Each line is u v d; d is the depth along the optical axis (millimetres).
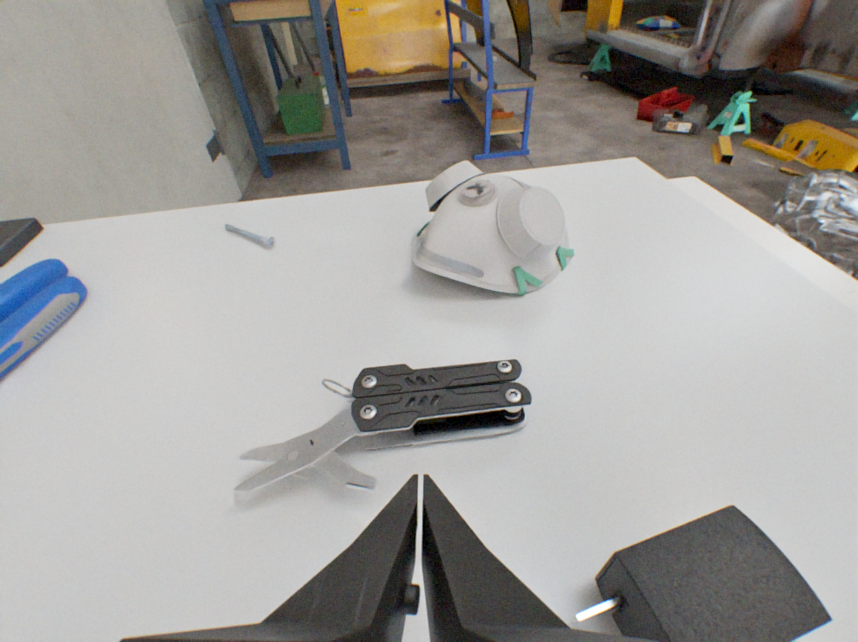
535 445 177
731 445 173
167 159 1530
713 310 235
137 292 275
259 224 337
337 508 161
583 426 183
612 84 3601
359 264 287
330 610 62
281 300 261
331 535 154
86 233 340
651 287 253
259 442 185
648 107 2784
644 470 167
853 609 130
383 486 167
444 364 214
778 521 150
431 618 87
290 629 52
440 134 2852
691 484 162
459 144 2690
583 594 136
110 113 1238
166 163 1519
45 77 1010
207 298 266
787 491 158
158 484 172
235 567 147
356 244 307
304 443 166
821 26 2109
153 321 252
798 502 155
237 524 159
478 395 177
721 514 122
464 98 2983
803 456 168
